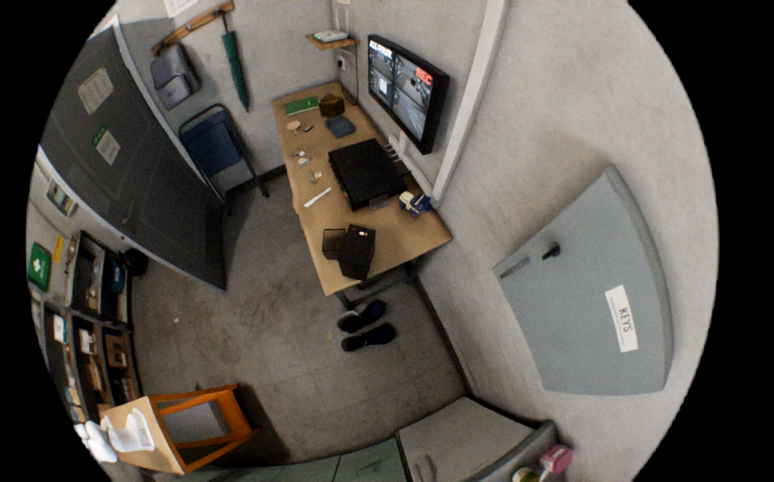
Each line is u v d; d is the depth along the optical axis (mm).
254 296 1444
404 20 453
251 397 1141
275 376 1221
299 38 932
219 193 1545
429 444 752
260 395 1155
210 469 668
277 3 647
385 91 672
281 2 651
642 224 131
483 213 586
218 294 1439
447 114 546
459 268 846
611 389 153
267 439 1012
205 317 1357
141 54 353
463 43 343
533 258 352
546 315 344
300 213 854
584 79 153
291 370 1245
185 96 721
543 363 366
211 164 1293
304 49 1018
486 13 220
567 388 281
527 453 360
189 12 374
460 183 639
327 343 1328
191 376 1142
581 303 248
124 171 542
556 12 107
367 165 884
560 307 302
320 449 1013
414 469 586
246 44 800
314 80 1263
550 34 153
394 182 847
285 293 1459
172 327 1292
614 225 163
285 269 1530
